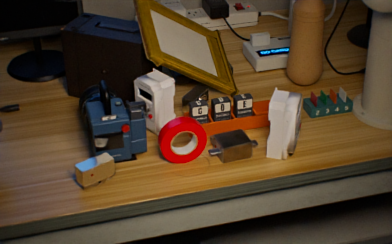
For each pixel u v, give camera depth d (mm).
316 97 1245
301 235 1359
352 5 1675
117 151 1121
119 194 1077
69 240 1079
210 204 1119
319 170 1129
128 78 1255
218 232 1368
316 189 1165
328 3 1702
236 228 1378
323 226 1381
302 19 1271
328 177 1142
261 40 1425
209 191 1089
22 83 1369
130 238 1110
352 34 1514
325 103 1255
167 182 1101
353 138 1201
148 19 1219
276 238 1353
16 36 1344
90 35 1241
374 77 1207
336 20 1604
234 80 1373
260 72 1400
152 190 1085
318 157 1155
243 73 1397
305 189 1158
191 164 1141
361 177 1179
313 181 1137
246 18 1562
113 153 1121
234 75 1390
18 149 1180
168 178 1110
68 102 1308
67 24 1274
